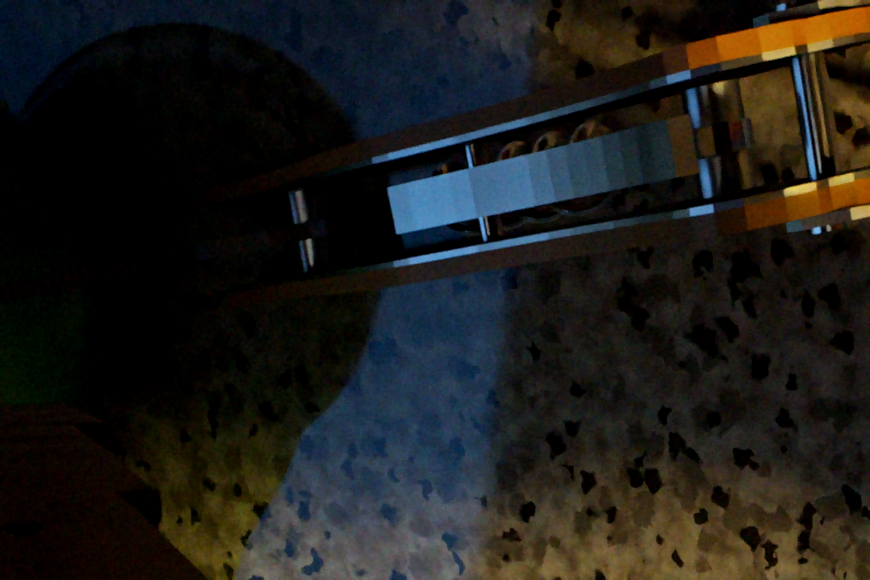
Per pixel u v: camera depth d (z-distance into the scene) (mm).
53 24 272
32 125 279
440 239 249
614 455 244
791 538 234
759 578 238
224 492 278
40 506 99
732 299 231
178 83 264
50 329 246
